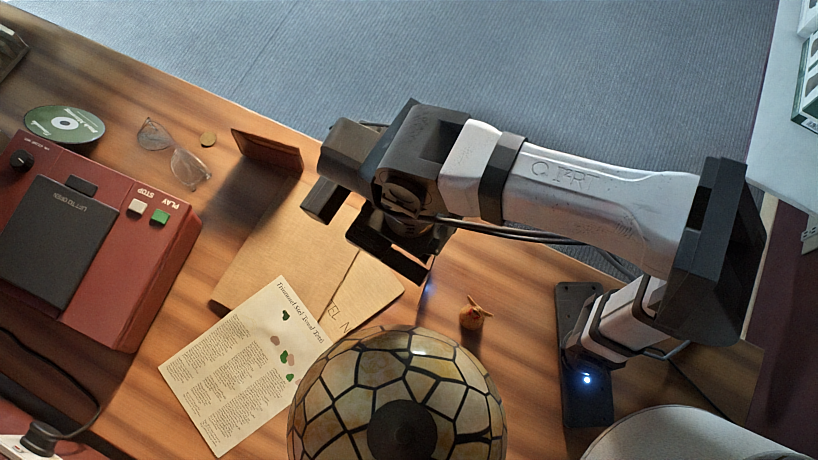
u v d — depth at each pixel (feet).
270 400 2.452
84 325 2.251
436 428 1.455
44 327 2.513
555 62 6.018
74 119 2.753
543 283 2.665
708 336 1.362
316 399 1.561
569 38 6.128
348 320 2.566
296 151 2.578
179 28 6.003
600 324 1.943
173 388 2.452
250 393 2.458
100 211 2.373
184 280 2.610
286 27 6.040
